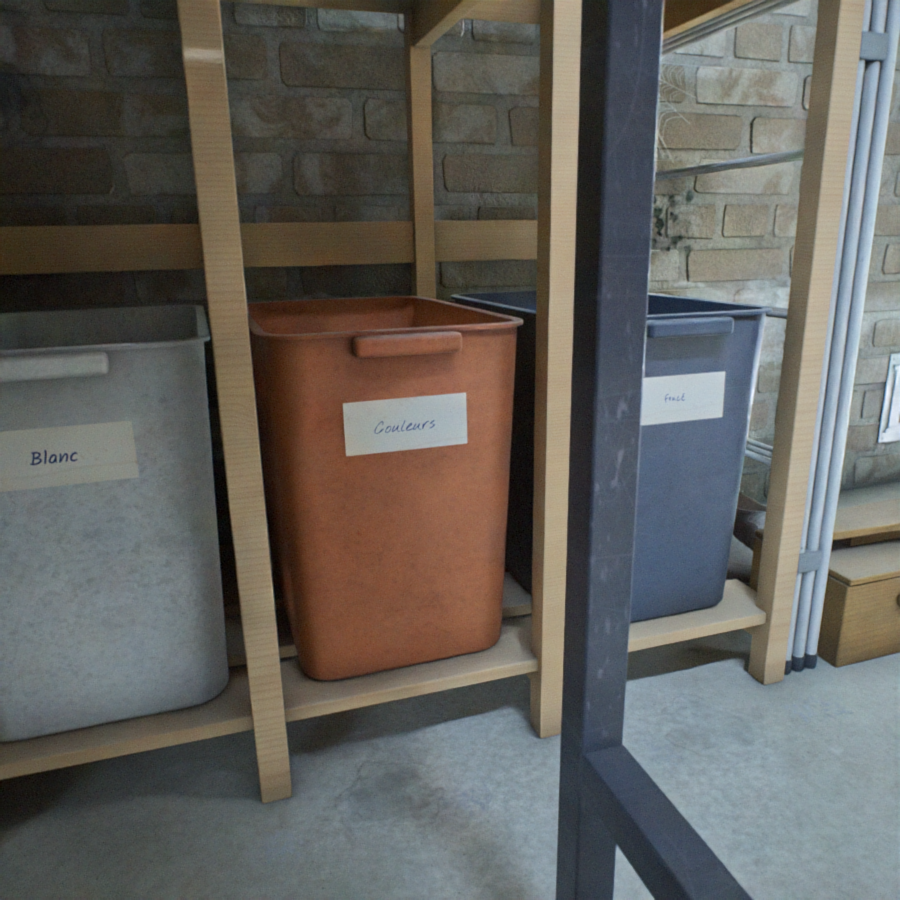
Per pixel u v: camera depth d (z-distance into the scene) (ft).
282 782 2.367
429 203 3.525
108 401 2.001
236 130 3.399
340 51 3.448
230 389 1.997
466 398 2.329
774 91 4.199
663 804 1.389
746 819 2.267
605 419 1.340
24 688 2.154
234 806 2.359
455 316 2.935
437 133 3.678
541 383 2.333
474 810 2.327
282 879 2.083
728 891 1.200
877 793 2.359
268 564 2.161
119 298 3.427
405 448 2.296
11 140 3.145
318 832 2.250
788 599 2.857
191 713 2.328
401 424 2.274
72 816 2.325
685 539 2.773
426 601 2.499
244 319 1.962
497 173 3.828
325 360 2.147
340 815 2.316
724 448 2.705
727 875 1.230
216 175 1.850
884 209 4.653
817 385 2.626
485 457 2.412
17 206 3.213
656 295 3.298
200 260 3.307
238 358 1.983
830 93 2.341
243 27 3.306
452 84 3.643
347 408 2.208
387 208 3.697
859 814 2.275
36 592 2.085
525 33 3.685
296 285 3.670
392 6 3.253
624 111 1.200
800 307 2.556
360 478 2.290
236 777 2.489
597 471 1.364
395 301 3.479
